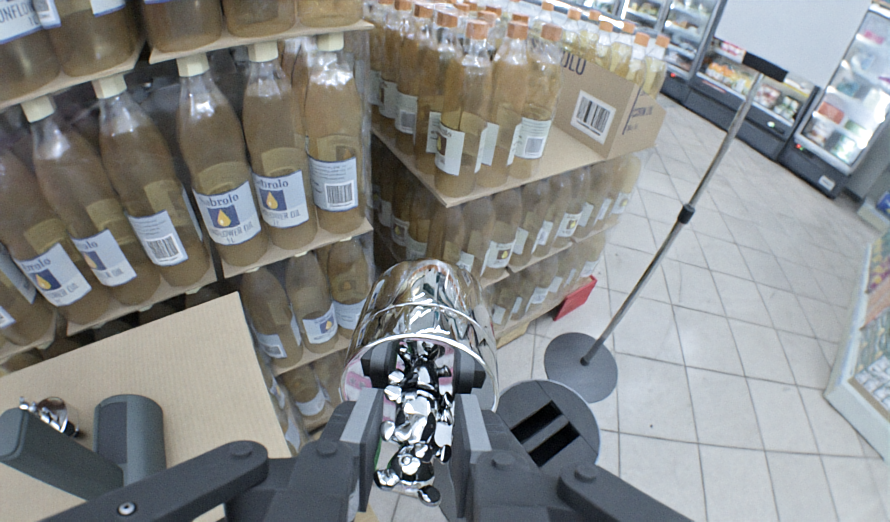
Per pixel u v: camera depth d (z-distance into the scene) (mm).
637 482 976
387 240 1010
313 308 750
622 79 739
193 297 570
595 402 1180
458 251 827
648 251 1800
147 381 358
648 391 1219
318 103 625
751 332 1451
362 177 533
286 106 477
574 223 986
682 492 945
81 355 360
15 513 217
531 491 66
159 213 372
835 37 402
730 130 630
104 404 269
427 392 123
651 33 2343
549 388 791
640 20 4368
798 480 936
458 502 85
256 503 64
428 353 118
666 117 3442
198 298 575
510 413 742
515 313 1190
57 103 374
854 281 1836
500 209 944
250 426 346
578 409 756
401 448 102
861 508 823
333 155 549
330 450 74
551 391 786
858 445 1009
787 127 2872
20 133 300
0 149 277
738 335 1434
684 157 2755
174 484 54
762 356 1351
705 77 3462
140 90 400
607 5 4491
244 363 398
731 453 1034
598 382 1224
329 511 50
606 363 1285
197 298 575
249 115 449
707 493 937
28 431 148
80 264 406
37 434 155
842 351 1318
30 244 365
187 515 50
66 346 460
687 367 1301
